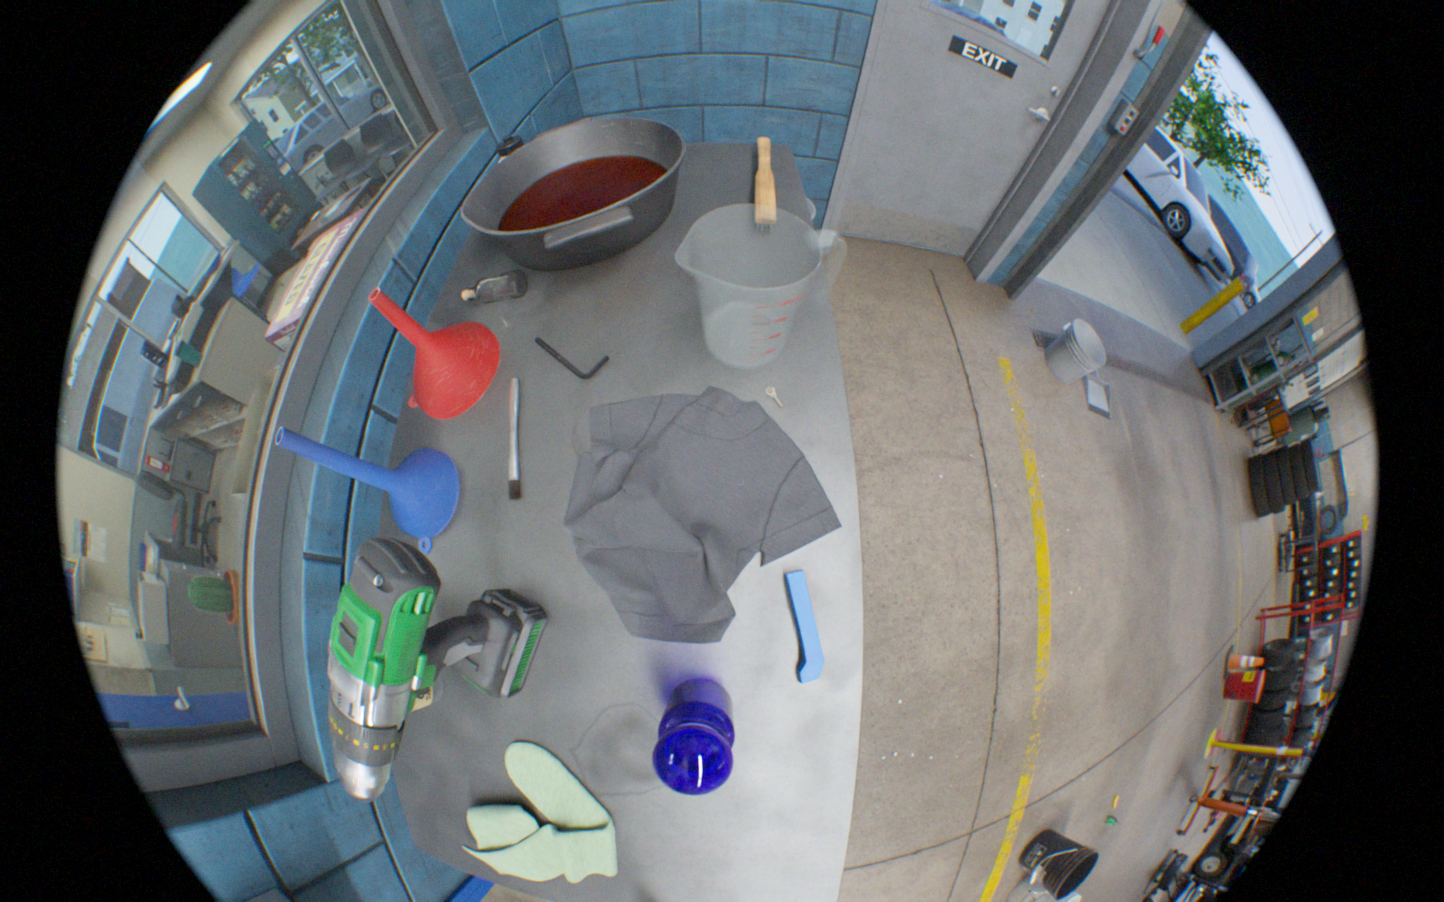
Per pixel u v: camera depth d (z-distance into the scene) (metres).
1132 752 0.823
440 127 0.392
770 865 0.264
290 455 0.260
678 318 0.437
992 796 0.909
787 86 0.785
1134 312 1.648
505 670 0.287
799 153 1.053
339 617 0.129
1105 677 1.005
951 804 0.923
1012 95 0.641
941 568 1.197
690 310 0.440
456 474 0.385
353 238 0.312
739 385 0.412
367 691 0.124
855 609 0.348
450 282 0.473
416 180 0.386
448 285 0.471
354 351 0.311
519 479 0.379
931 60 0.638
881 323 1.469
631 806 0.289
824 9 0.487
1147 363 1.508
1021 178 0.982
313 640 0.226
